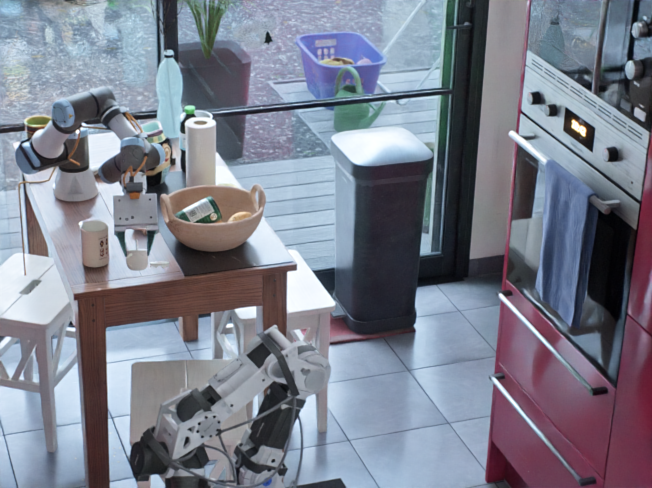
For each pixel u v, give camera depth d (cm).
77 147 406.6
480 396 465.2
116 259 379.0
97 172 421.3
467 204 527.3
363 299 492.3
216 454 364.3
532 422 378.5
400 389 468.0
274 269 377.4
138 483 364.8
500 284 536.6
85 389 376.6
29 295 426.0
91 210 406.5
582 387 356.8
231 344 492.3
